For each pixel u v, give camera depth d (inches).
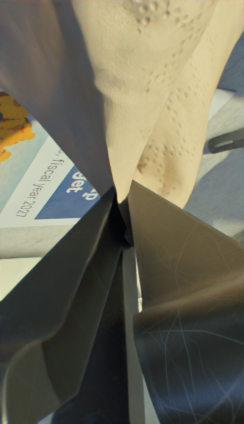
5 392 2.09
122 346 3.74
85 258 3.44
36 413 2.29
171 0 3.18
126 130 3.84
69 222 19.13
